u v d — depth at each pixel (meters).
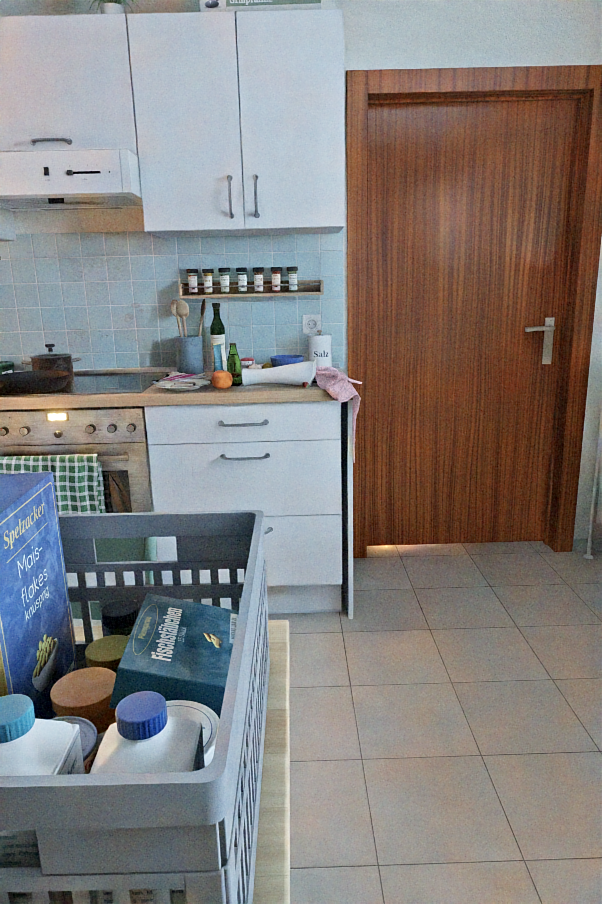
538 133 2.666
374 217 2.741
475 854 1.450
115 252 2.659
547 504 3.074
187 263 2.675
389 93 2.515
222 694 0.640
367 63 2.492
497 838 1.490
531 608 2.522
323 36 2.173
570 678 2.076
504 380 2.934
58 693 0.665
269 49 2.181
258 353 2.777
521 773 1.683
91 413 2.226
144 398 2.215
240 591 0.870
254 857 0.581
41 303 2.707
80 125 2.232
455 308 2.846
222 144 2.255
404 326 2.863
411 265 2.795
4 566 0.649
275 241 2.658
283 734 0.759
